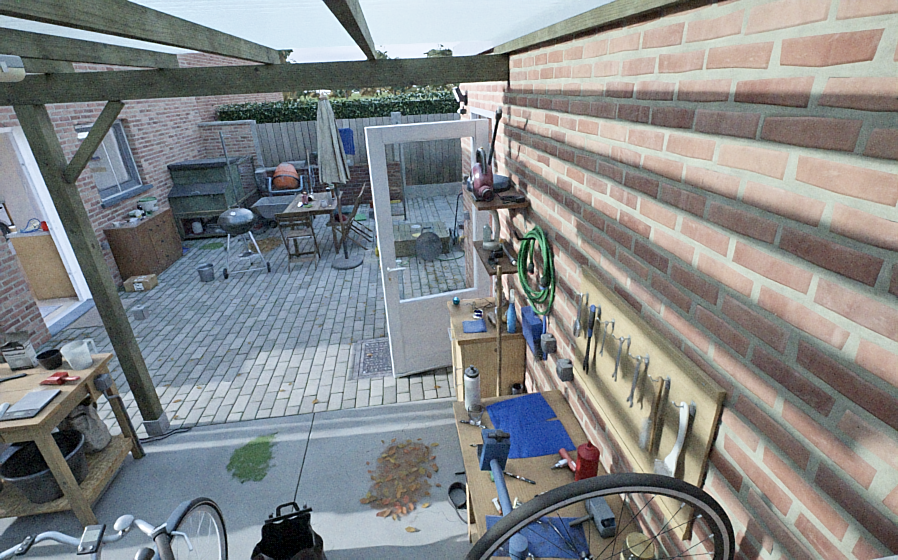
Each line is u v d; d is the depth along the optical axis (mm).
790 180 812
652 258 1283
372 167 3085
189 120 8476
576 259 1854
